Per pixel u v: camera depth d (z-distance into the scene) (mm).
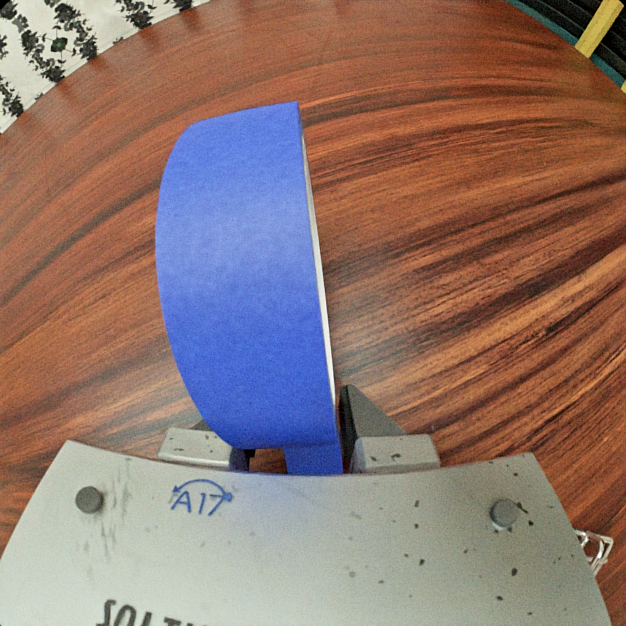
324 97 174
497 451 113
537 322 126
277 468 121
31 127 241
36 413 135
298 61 191
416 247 140
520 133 157
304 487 50
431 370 126
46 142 214
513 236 138
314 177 156
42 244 169
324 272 141
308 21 217
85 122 208
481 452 114
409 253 140
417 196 148
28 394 139
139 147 180
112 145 187
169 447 65
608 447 103
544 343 123
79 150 194
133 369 137
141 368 137
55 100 250
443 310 132
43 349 146
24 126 250
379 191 150
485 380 122
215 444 68
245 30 222
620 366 113
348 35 202
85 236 163
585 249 132
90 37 240
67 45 227
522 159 151
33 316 153
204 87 193
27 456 128
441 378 124
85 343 143
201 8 272
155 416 130
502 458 54
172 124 183
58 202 178
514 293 130
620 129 159
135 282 149
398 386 125
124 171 175
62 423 133
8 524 114
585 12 206
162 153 174
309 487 50
